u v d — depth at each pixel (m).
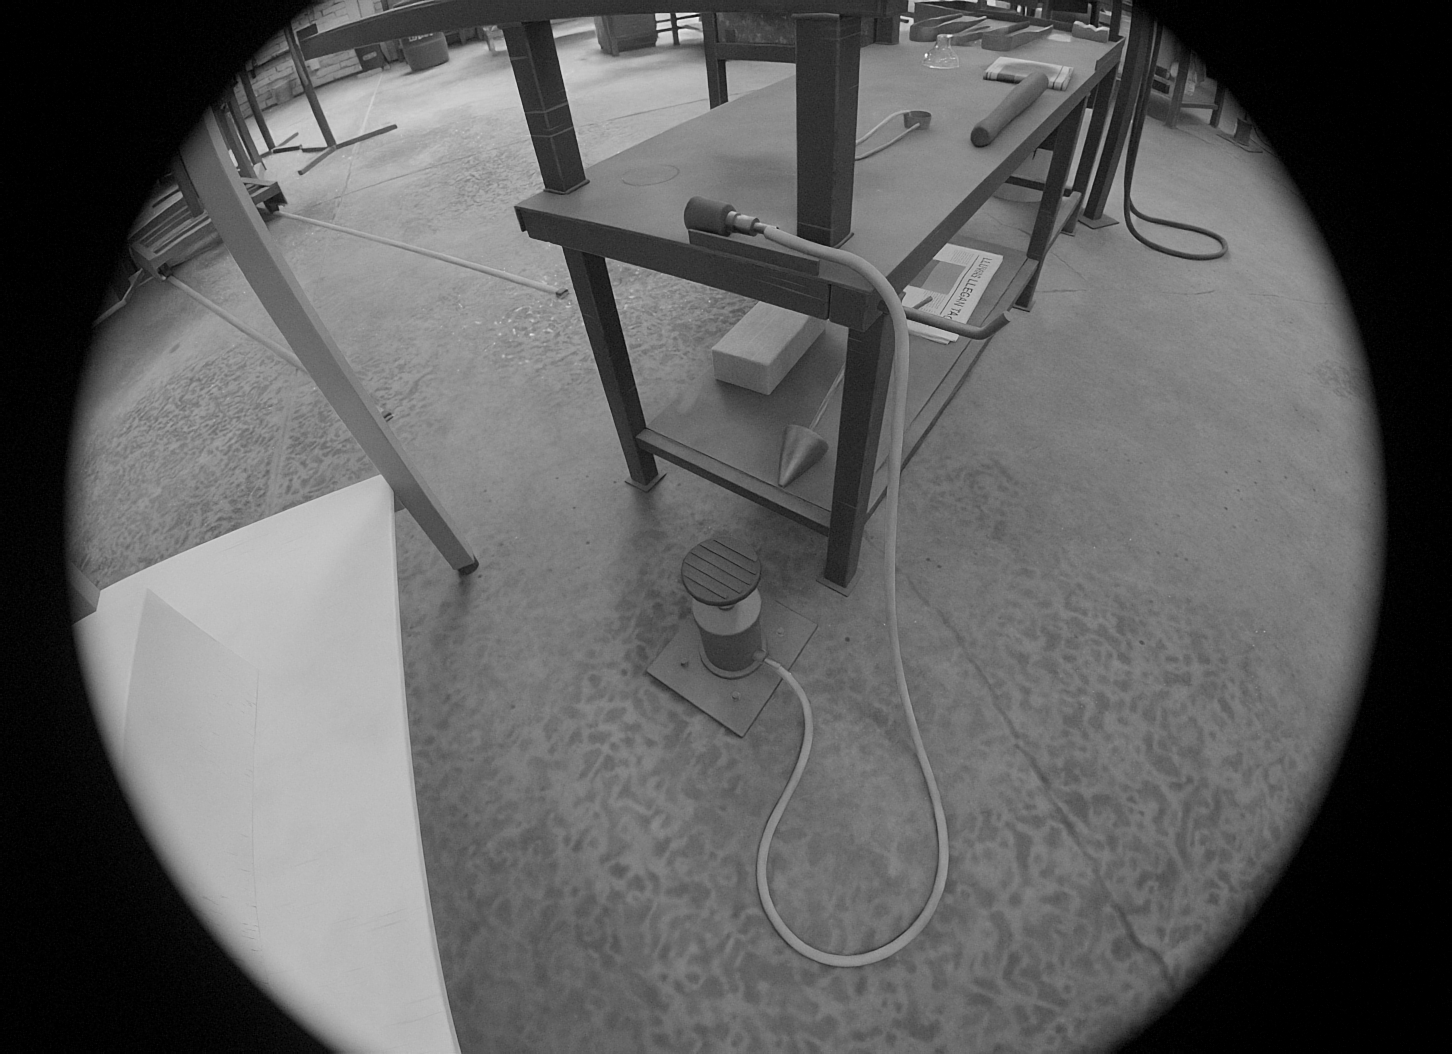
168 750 0.423
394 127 3.113
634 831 0.688
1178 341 1.212
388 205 2.195
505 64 4.112
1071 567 0.870
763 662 0.778
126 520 1.138
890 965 0.574
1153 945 0.544
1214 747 0.674
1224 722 0.692
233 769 0.500
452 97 3.501
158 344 1.700
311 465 1.182
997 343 1.244
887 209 0.551
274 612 0.656
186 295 1.936
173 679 0.465
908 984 0.561
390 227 2.024
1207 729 0.690
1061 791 0.669
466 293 1.599
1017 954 0.565
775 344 0.976
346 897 0.453
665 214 0.583
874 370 0.564
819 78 0.401
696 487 1.042
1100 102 1.280
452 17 0.546
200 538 1.074
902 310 0.453
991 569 0.881
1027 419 1.085
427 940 0.431
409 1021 0.390
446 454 1.159
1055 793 0.669
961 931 0.588
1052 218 1.147
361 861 0.473
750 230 0.505
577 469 1.098
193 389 1.459
